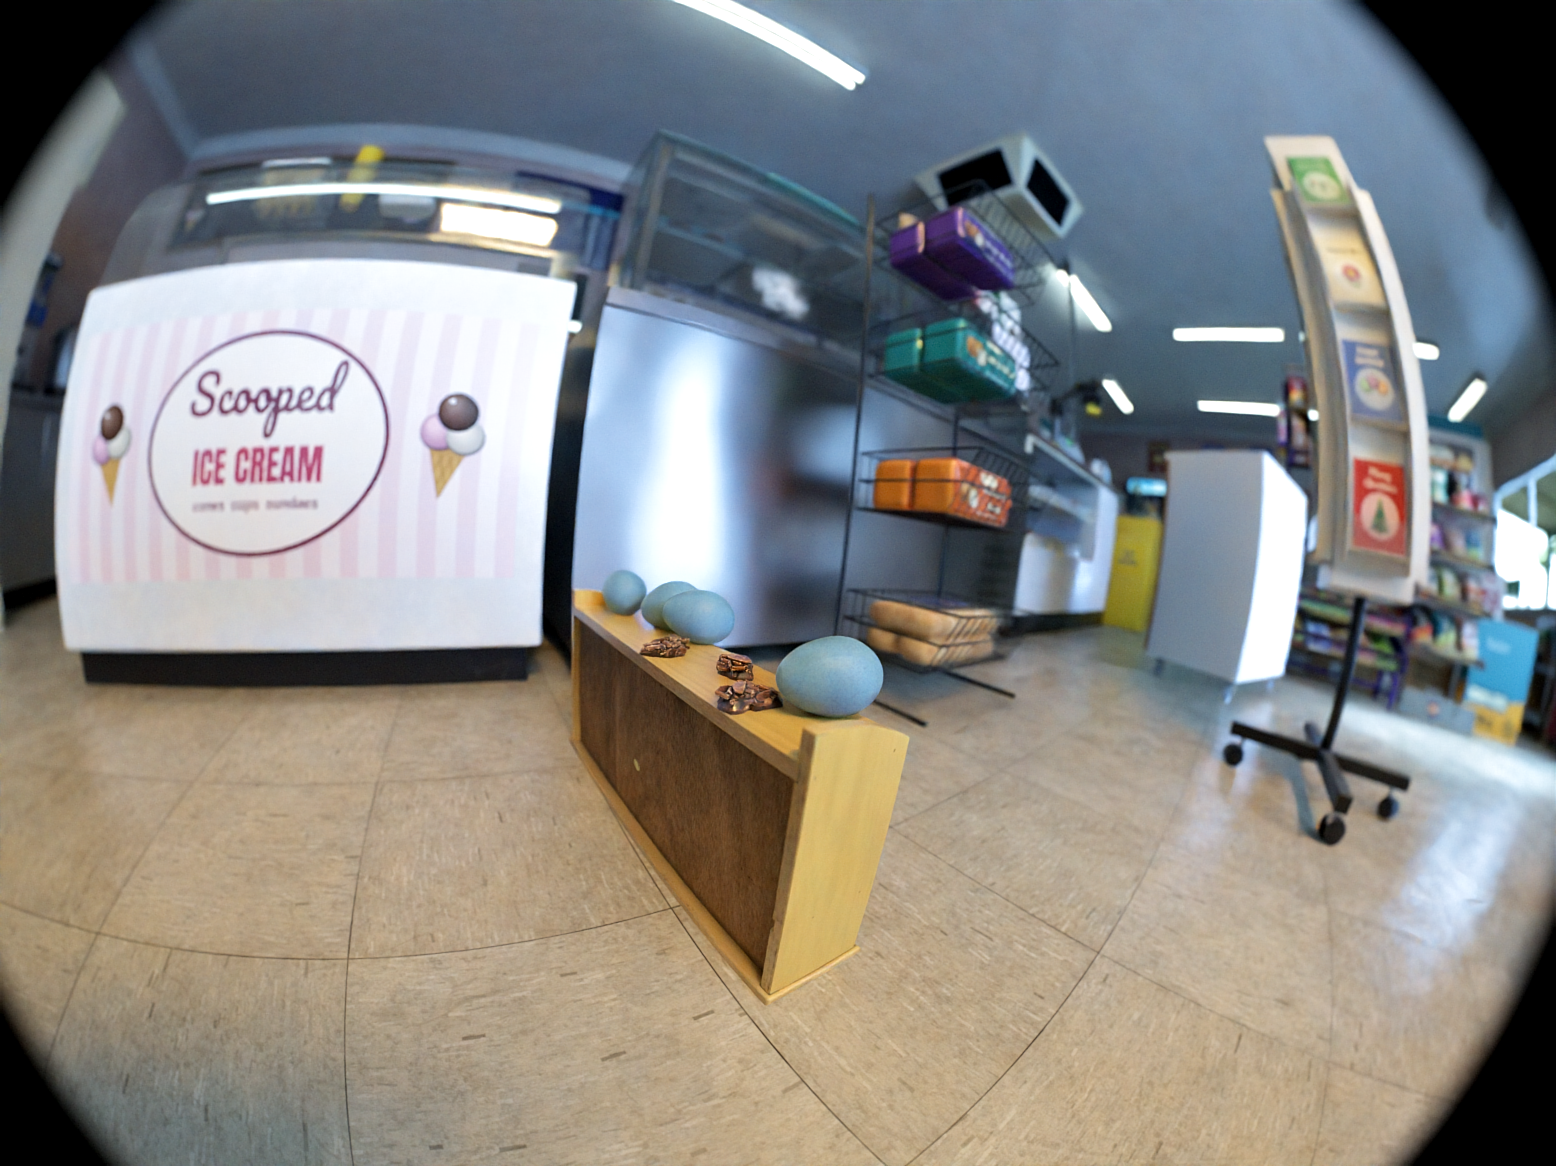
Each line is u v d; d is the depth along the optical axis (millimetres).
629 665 496
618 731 536
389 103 1242
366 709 642
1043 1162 124
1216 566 1191
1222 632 1161
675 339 907
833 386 1156
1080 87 1111
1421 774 376
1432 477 658
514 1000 248
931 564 1509
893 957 339
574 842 459
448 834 417
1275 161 290
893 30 1136
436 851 385
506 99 1574
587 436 859
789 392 1088
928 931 370
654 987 292
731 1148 164
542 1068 198
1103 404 5826
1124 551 2808
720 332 948
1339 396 384
